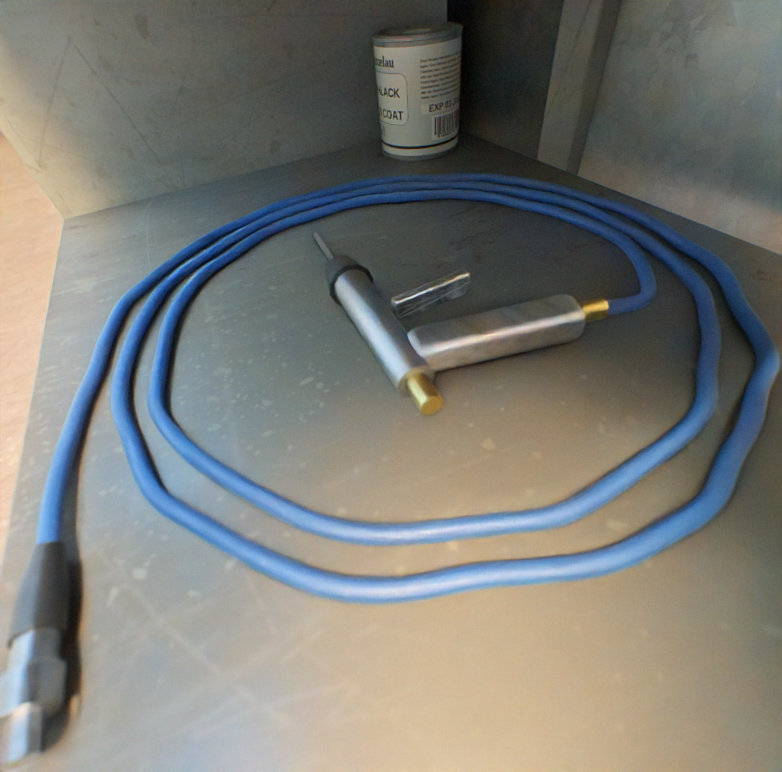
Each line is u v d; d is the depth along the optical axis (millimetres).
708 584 168
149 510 216
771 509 187
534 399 244
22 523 218
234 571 190
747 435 203
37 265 929
